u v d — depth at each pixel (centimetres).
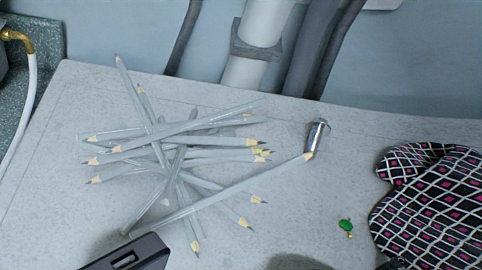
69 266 32.3
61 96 45.7
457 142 42.0
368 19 47.7
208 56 56.6
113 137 35.6
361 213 36.2
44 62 60.8
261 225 35.2
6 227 34.5
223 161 35.5
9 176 38.1
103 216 35.4
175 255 33.1
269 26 44.5
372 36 49.1
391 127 43.5
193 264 32.6
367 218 35.8
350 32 49.2
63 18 57.5
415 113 56.0
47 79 60.2
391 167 37.7
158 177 38.4
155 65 60.0
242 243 34.0
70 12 56.5
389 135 42.7
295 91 47.4
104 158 32.3
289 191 37.6
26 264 32.4
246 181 32.4
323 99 57.4
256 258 33.1
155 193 35.4
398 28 48.0
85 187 37.4
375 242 34.0
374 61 51.4
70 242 33.7
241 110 36.4
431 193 35.7
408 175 37.1
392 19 47.4
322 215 35.9
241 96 46.3
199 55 56.9
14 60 61.9
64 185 37.5
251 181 32.4
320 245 34.0
